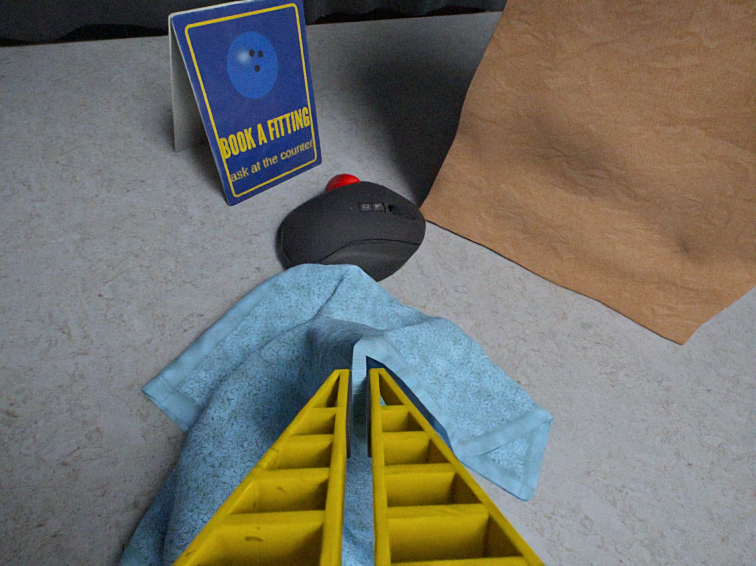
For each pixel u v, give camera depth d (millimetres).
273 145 353
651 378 339
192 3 469
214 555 74
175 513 191
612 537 264
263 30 302
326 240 305
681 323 351
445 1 656
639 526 272
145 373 263
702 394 340
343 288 287
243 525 75
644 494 284
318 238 305
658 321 357
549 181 316
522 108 279
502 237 367
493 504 78
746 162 246
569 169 301
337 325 203
